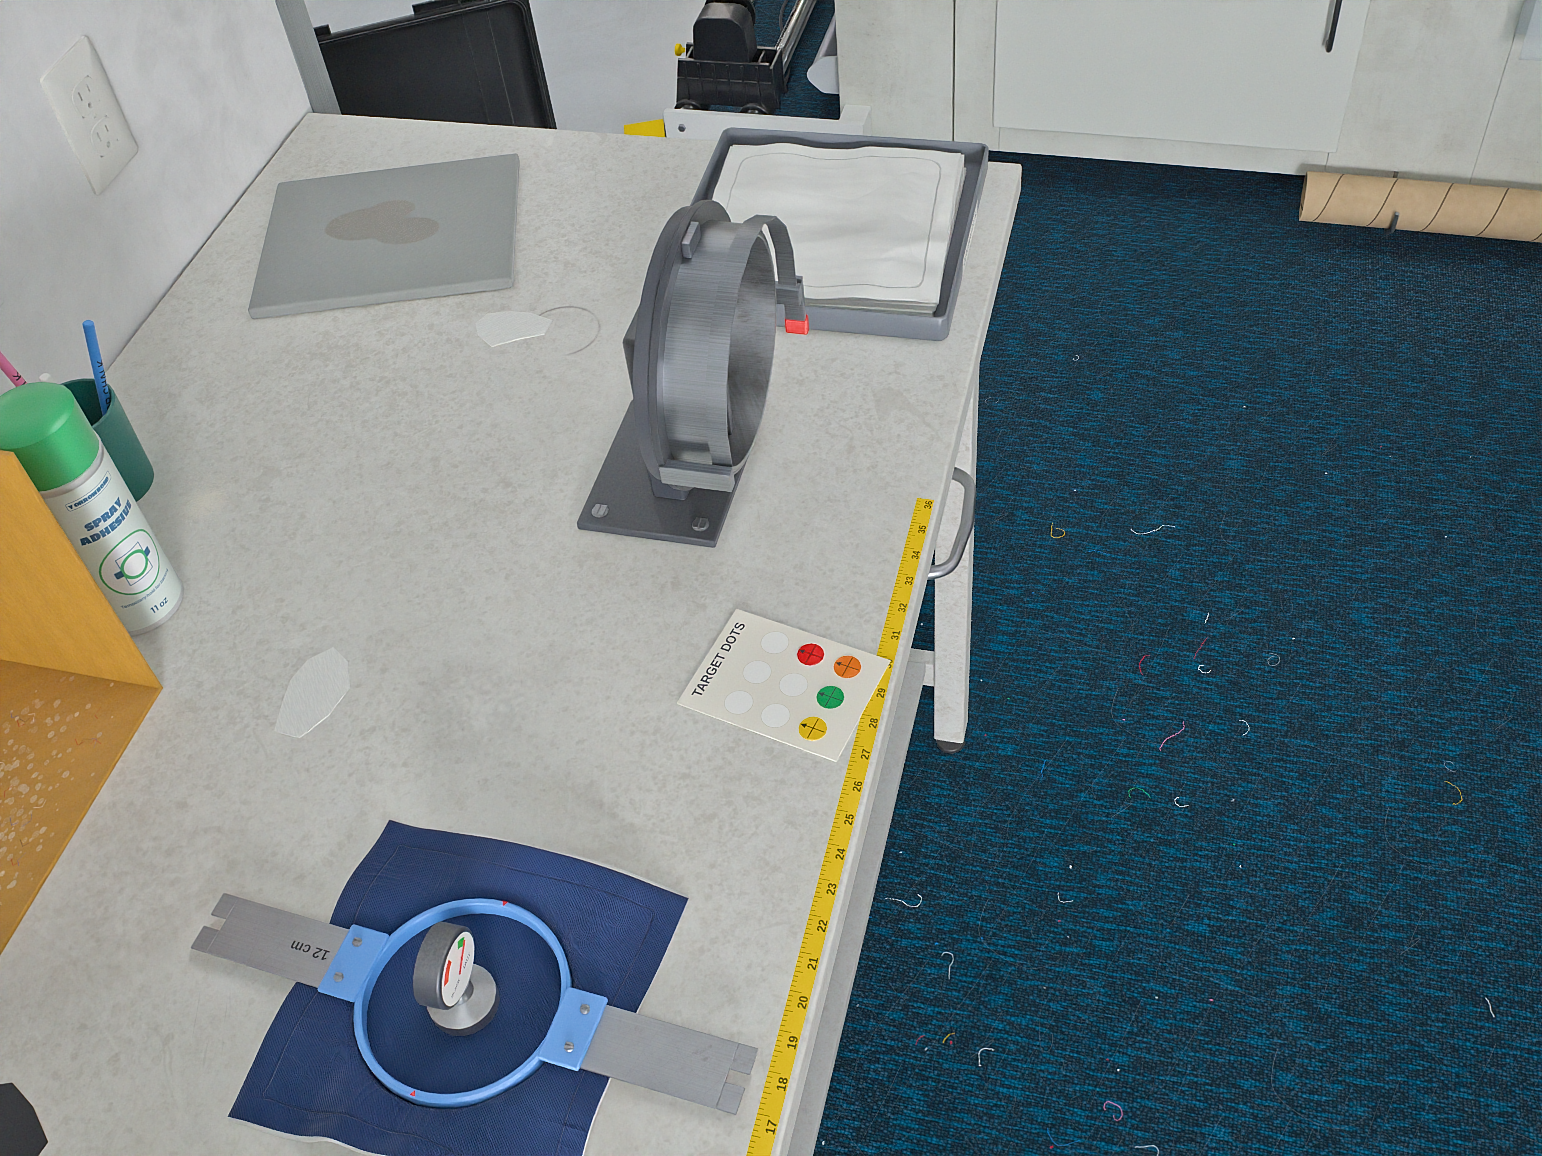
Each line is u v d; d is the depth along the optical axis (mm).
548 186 1449
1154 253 2718
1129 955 1842
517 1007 895
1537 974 1779
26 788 1027
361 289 1348
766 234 1331
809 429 1199
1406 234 2697
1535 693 2038
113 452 1170
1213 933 1851
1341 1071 1725
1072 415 2464
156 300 1387
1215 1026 1773
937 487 1146
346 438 1238
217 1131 861
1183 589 2208
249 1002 913
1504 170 2563
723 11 2721
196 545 1172
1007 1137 1710
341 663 1080
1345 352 2508
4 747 1052
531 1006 894
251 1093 869
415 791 1004
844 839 953
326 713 1052
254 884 967
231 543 1170
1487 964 1793
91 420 1212
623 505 1150
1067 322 2615
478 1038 884
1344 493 2304
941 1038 1793
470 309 1335
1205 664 2117
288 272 1374
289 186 1466
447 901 937
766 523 1136
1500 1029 1740
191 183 1413
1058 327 2608
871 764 988
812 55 3254
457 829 982
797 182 1377
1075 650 2152
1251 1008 1784
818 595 1086
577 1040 862
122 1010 916
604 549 1133
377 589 1126
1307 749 2012
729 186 1384
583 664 1063
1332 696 2063
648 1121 845
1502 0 2347
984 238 1340
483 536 1152
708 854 954
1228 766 2005
